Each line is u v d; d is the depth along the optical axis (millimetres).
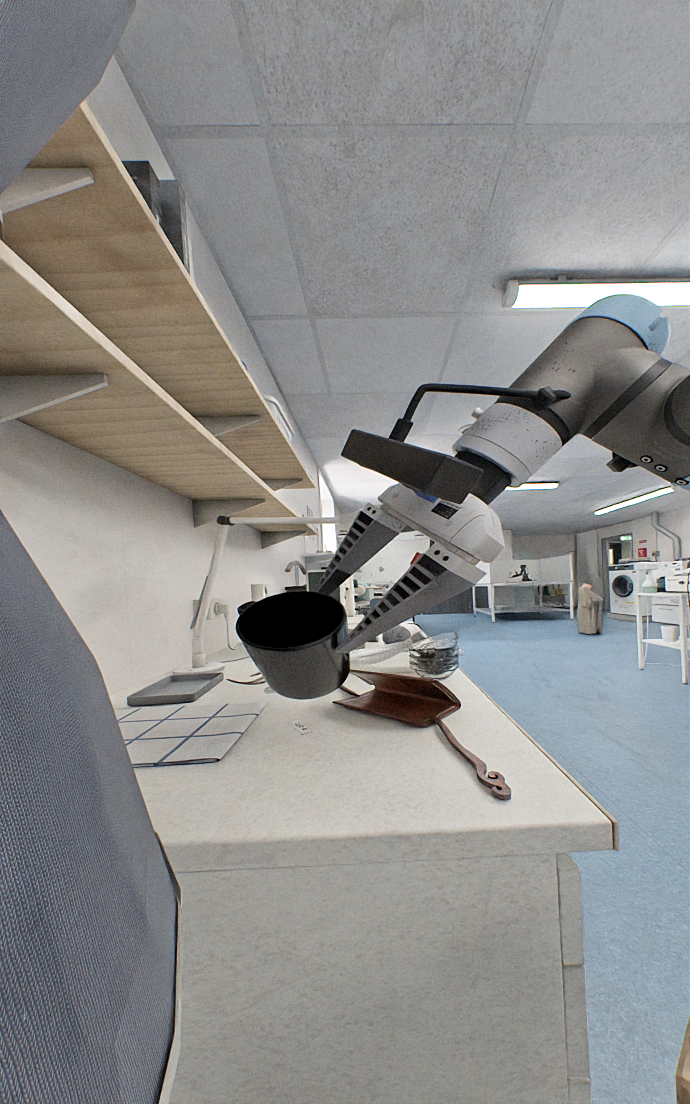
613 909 816
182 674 690
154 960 74
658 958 708
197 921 253
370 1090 258
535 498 4886
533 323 1548
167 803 297
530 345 1693
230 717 480
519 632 5168
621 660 3234
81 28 99
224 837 254
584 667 3026
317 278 1286
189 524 929
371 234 1131
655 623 5648
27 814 52
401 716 460
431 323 1528
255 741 412
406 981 257
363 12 692
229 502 943
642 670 2869
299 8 685
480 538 222
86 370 379
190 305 570
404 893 256
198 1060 255
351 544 334
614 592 6345
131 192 406
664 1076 541
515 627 5728
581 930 262
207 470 708
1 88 85
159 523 798
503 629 5541
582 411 229
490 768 336
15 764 52
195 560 949
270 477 1468
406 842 253
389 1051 258
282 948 255
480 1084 260
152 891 85
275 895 254
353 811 279
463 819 265
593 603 4708
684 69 785
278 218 1072
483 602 9067
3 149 95
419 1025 258
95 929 59
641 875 906
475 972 258
